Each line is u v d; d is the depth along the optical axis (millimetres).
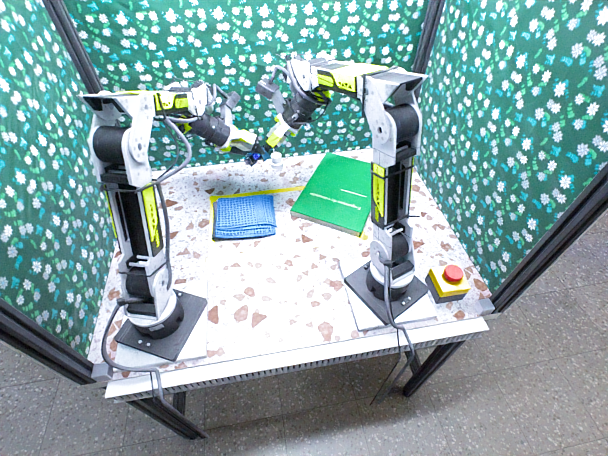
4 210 514
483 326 738
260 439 1242
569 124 539
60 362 561
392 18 854
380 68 554
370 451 1219
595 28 479
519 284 655
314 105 736
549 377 1392
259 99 957
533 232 640
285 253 864
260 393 1347
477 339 1499
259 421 1281
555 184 579
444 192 935
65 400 1324
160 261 623
